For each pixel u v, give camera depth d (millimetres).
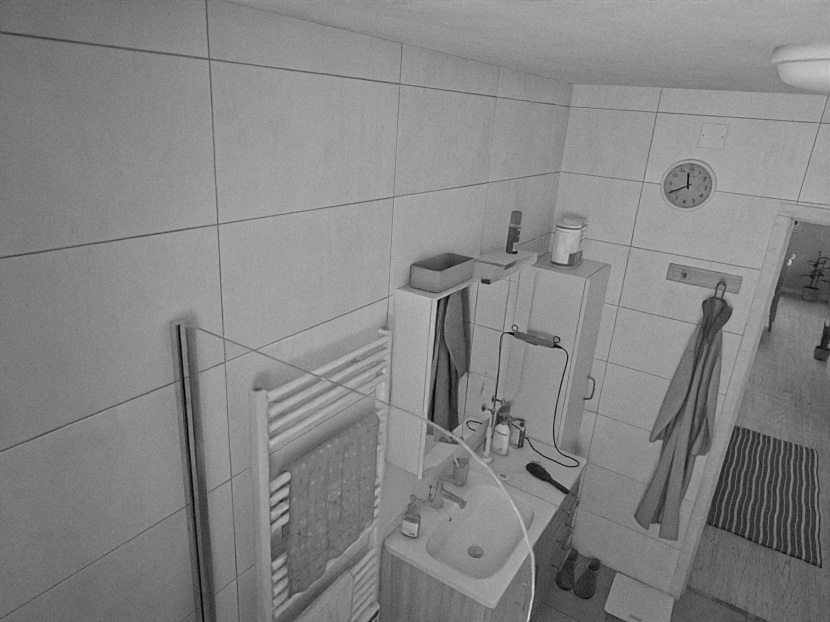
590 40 1144
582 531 3137
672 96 2367
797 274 8706
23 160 787
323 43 1214
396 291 1695
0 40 732
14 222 796
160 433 1096
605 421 2899
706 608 2881
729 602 2928
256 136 1121
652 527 2902
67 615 1017
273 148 1166
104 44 842
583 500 3085
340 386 857
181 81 959
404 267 1711
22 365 851
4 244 792
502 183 2171
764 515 3609
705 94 2300
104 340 953
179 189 1005
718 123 2301
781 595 2996
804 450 4385
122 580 1102
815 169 2163
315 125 1252
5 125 759
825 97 2093
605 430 2911
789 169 2208
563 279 2462
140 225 958
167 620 1229
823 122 2114
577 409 2811
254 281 1209
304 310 1370
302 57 1173
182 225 1027
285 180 1215
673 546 2865
